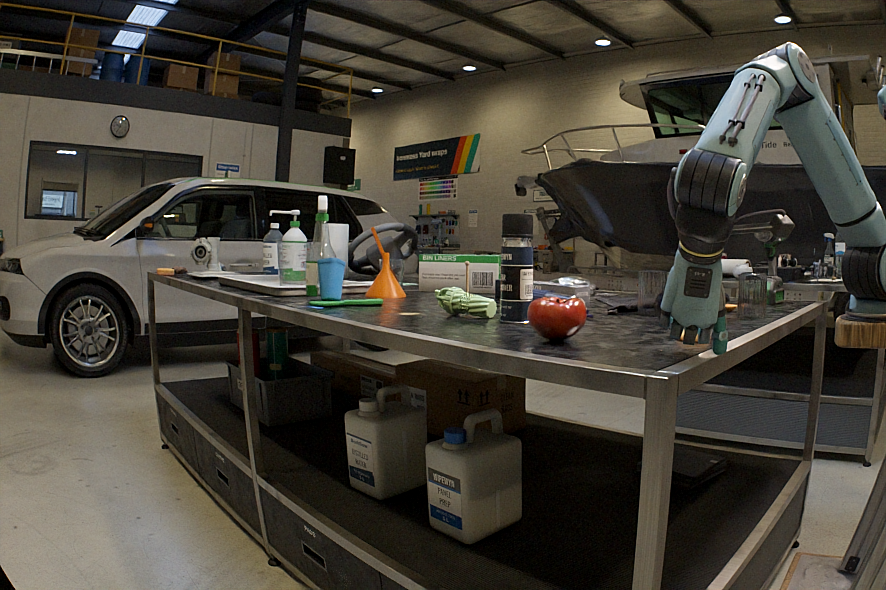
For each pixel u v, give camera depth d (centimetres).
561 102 1262.0
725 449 173.1
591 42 1159.5
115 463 173.3
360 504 126.1
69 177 862.2
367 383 221.7
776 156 615.3
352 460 133.5
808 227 578.0
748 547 106.9
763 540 113.5
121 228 313.5
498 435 125.1
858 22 877.8
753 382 266.2
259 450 136.1
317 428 181.4
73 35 550.9
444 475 113.3
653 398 66.7
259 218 407.8
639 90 769.1
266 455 149.1
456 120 1454.9
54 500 125.4
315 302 126.0
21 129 463.3
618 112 1176.3
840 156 92.7
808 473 155.2
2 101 433.6
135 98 605.9
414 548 107.3
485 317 119.8
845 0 801.7
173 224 667.2
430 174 1503.7
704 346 87.2
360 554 103.6
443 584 93.7
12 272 245.8
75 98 528.3
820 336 156.8
